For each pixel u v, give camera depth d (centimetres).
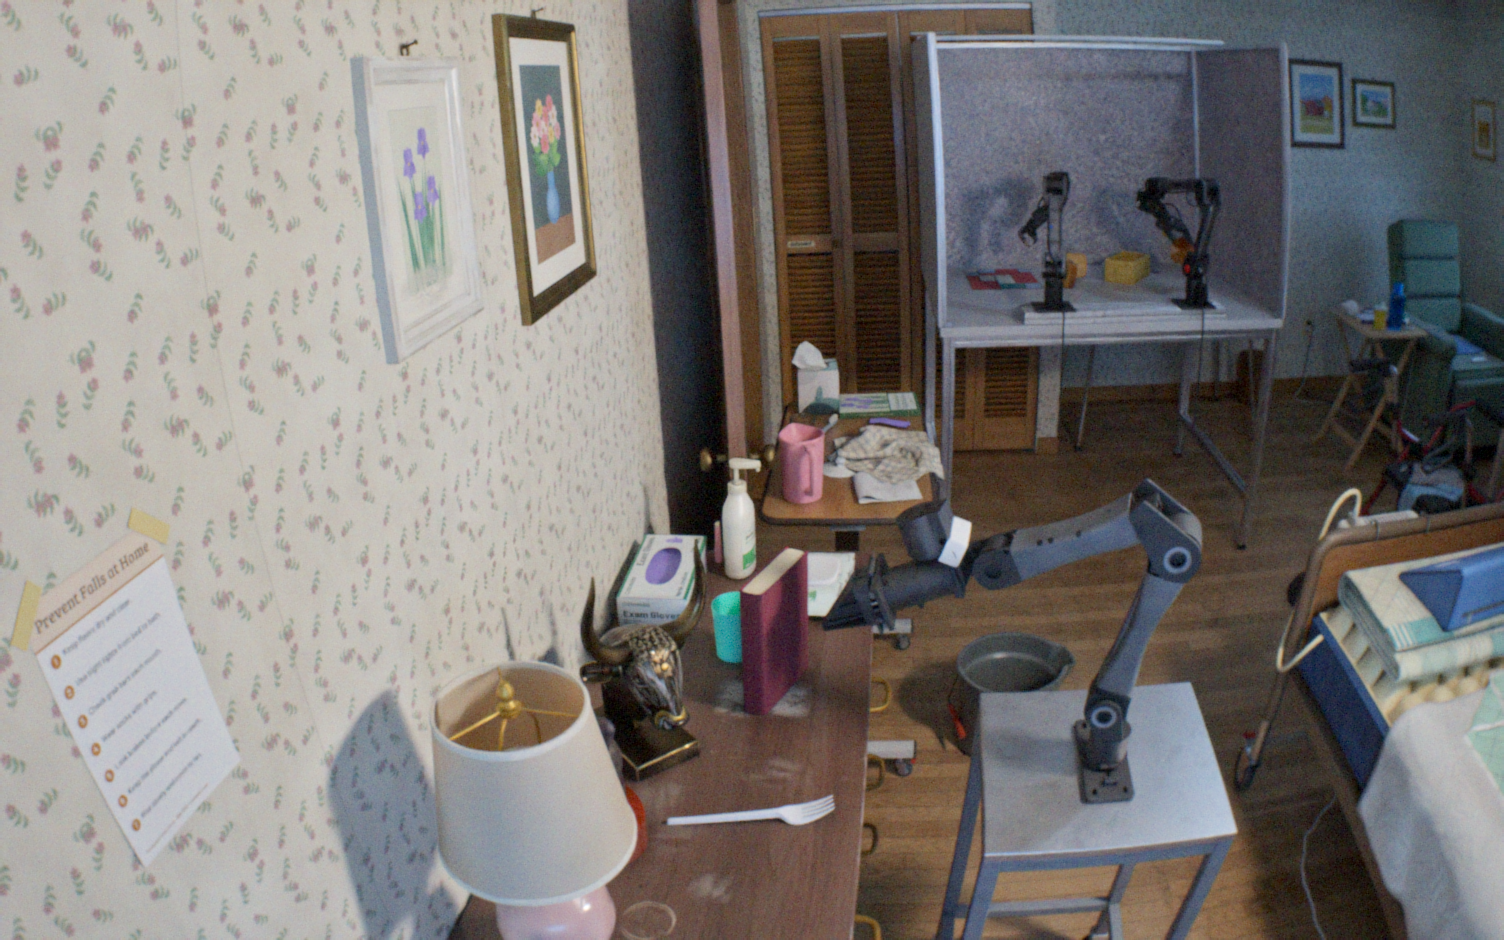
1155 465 368.4
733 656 145.2
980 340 293.2
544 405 133.9
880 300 404.8
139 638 52.8
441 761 72.5
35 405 46.0
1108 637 254.6
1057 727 120.9
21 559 43.6
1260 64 263.4
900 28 372.5
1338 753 128.6
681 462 227.2
